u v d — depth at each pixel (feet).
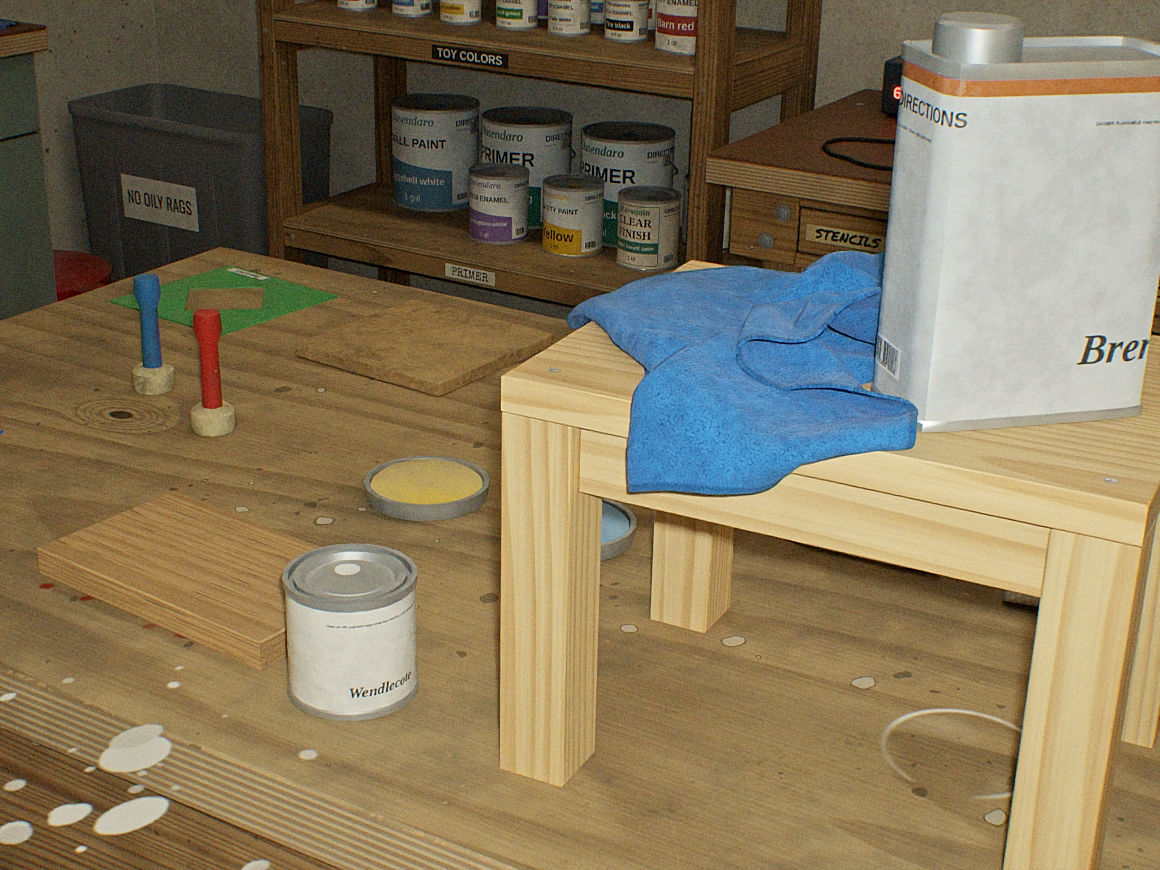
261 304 5.390
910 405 2.569
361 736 3.127
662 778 3.025
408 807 2.927
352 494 4.095
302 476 4.184
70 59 11.861
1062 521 2.419
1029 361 2.577
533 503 2.821
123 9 12.178
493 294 11.685
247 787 3.052
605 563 3.790
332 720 3.174
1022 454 2.514
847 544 2.620
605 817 2.913
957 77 2.387
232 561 3.619
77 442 4.345
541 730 2.972
